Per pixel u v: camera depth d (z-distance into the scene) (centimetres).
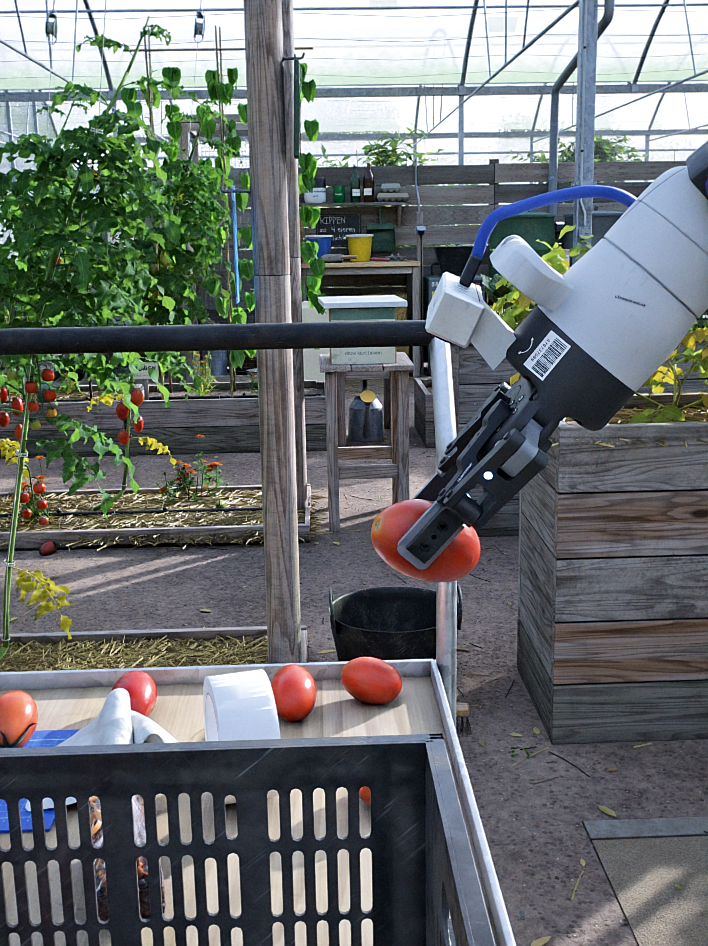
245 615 314.1
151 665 263.3
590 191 60.3
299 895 78.6
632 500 221.0
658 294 57.0
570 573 224.0
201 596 331.2
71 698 112.7
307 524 385.3
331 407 389.2
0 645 277.8
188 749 64.8
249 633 284.6
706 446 219.1
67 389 589.2
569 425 219.0
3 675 114.8
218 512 407.0
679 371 254.5
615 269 57.5
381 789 65.7
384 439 574.0
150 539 381.5
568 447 218.1
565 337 58.3
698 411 250.8
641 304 57.0
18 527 391.3
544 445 61.4
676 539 223.3
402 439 392.8
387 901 67.4
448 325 57.3
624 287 57.2
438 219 845.8
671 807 206.6
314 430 545.1
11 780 64.6
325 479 484.3
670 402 256.8
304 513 406.9
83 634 282.9
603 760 225.2
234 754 64.8
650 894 180.1
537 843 195.3
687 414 242.8
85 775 64.7
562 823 201.7
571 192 60.3
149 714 106.2
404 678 116.3
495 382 377.6
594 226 798.3
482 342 60.6
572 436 217.6
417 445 557.4
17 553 379.6
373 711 108.4
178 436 543.0
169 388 598.8
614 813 204.3
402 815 66.1
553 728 231.6
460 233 848.8
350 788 65.6
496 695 257.5
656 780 216.7
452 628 113.9
